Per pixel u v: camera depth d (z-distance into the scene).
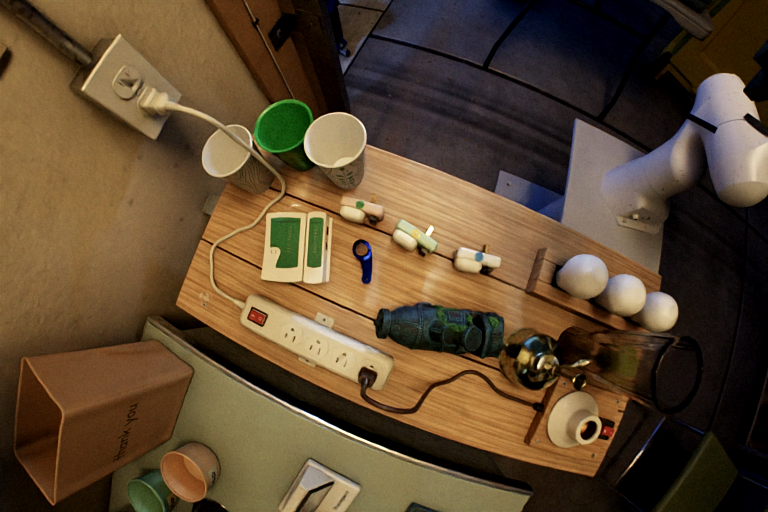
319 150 0.390
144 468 0.375
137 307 0.405
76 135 0.221
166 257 0.442
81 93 0.196
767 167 0.214
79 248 0.272
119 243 0.336
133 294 0.389
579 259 0.310
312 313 0.420
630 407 0.985
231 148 0.397
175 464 0.351
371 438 0.381
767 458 0.604
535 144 1.203
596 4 0.739
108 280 0.332
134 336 0.412
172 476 0.334
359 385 0.400
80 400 0.198
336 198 0.444
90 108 0.224
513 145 1.208
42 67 0.153
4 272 0.178
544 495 0.957
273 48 0.452
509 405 0.379
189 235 0.483
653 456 0.922
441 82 1.281
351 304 0.418
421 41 1.330
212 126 0.431
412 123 1.254
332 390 0.401
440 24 1.345
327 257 0.427
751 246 1.020
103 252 0.312
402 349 0.404
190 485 0.344
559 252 0.378
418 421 0.386
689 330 1.006
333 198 0.444
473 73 1.280
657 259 0.574
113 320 0.358
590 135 0.636
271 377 0.489
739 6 0.512
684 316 1.020
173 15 0.262
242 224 0.449
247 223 0.449
